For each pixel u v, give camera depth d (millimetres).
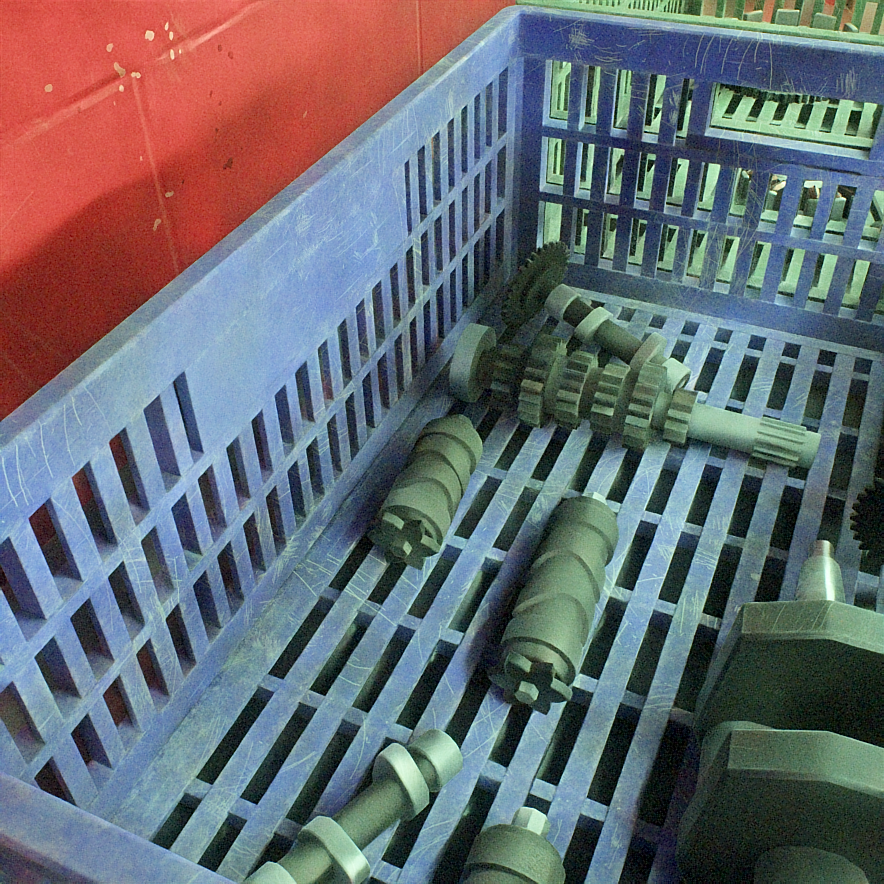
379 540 542
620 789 446
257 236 430
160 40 599
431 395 669
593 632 514
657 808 454
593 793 461
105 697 507
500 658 484
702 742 439
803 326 708
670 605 527
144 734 448
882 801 327
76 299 588
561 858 422
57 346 583
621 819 435
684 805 439
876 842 343
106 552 391
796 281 770
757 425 584
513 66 670
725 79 626
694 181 677
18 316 548
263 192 748
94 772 434
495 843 390
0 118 503
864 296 676
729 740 354
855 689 387
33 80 516
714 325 725
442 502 550
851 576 539
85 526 372
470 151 638
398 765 422
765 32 617
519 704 499
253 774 459
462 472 568
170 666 455
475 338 626
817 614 383
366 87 858
